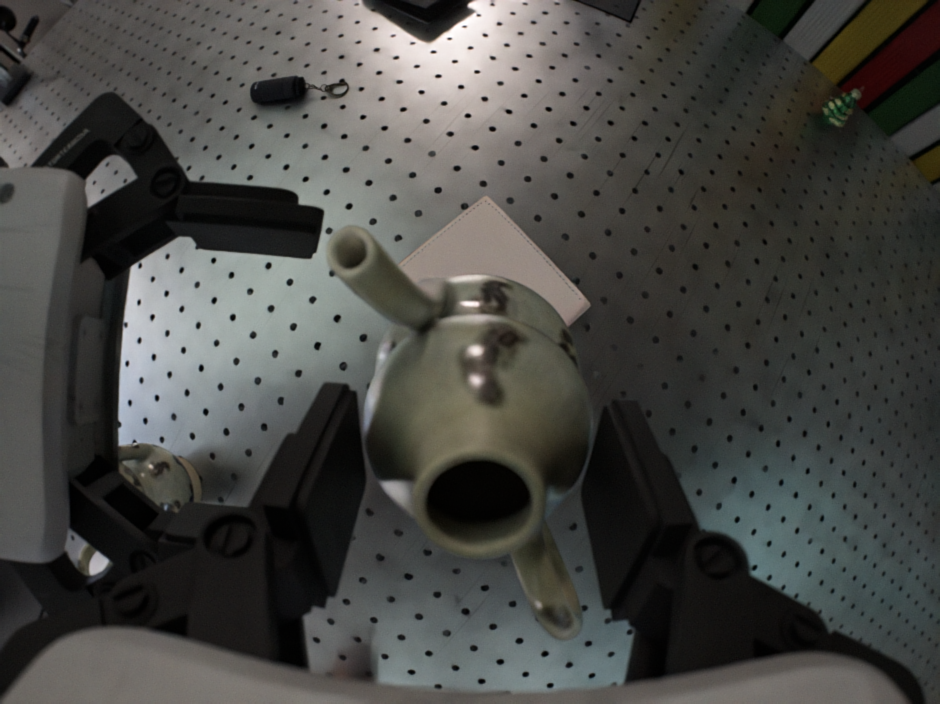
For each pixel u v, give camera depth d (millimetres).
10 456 61
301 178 332
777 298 330
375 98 343
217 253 324
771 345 325
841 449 316
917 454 316
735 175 344
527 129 342
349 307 320
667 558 66
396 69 348
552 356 99
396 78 346
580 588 300
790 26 496
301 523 65
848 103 316
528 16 361
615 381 318
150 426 305
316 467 72
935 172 423
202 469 303
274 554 62
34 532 62
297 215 101
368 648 290
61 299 69
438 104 343
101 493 86
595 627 296
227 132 338
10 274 61
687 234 334
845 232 343
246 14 359
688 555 60
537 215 333
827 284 334
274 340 316
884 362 327
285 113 341
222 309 318
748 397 319
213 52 352
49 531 64
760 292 330
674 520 63
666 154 343
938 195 360
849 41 373
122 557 82
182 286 320
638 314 325
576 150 340
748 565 56
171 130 339
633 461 79
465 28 356
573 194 335
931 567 301
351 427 94
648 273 329
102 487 89
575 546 304
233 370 313
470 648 294
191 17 360
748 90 359
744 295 330
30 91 350
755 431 316
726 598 51
